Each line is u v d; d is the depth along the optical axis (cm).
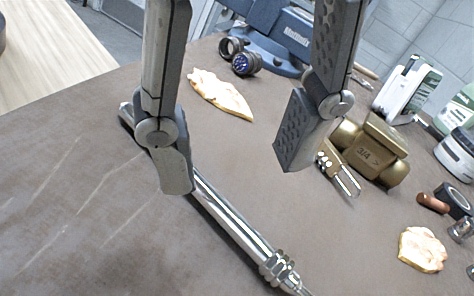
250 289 15.5
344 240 22.2
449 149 49.2
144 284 13.3
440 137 62.2
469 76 91.1
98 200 15.4
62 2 66.0
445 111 72.4
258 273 16.6
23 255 11.6
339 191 27.2
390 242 24.7
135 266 13.7
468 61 96.4
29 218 12.9
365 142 30.1
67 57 50.7
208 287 14.6
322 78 8.4
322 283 18.0
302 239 20.2
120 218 15.3
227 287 15.1
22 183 14.0
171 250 15.2
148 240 15.1
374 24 171.1
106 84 23.4
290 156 10.9
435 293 22.1
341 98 8.4
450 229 31.2
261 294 15.6
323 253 20.1
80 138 18.0
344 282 18.9
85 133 18.5
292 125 10.1
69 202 14.5
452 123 69.4
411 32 165.3
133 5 222.2
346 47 6.8
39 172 14.9
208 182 17.8
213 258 16.0
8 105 36.6
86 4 230.7
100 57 55.5
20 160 14.9
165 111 7.0
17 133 16.0
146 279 13.5
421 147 52.0
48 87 42.8
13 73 41.4
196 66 33.5
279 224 20.4
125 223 15.2
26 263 11.4
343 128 31.4
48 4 62.3
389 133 29.6
